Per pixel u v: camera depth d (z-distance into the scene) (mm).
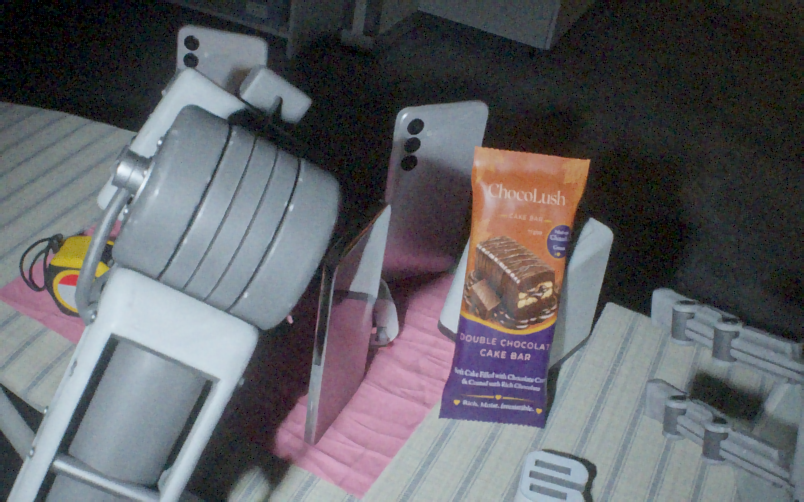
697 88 3426
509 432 669
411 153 707
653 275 2400
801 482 400
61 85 2763
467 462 640
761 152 3081
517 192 613
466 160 737
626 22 3871
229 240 330
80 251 667
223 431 631
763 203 2799
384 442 643
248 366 683
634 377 735
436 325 750
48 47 2957
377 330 705
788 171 3002
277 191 336
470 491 620
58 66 2859
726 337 445
